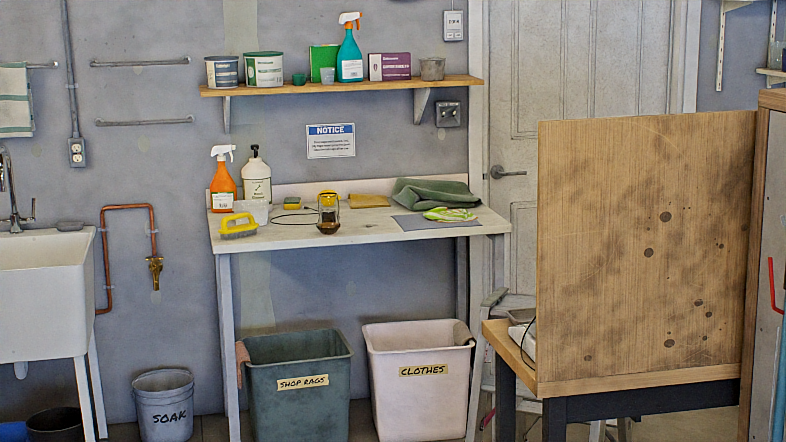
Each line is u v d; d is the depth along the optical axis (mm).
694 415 4303
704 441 4068
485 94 4338
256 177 4055
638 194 2306
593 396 2423
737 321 2432
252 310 4350
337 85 3967
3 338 3580
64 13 3913
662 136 2285
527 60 4419
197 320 4312
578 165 2261
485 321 2781
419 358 4004
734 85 4565
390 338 4301
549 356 2353
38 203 4072
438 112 4276
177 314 4289
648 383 2422
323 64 4078
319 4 4117
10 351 3598
